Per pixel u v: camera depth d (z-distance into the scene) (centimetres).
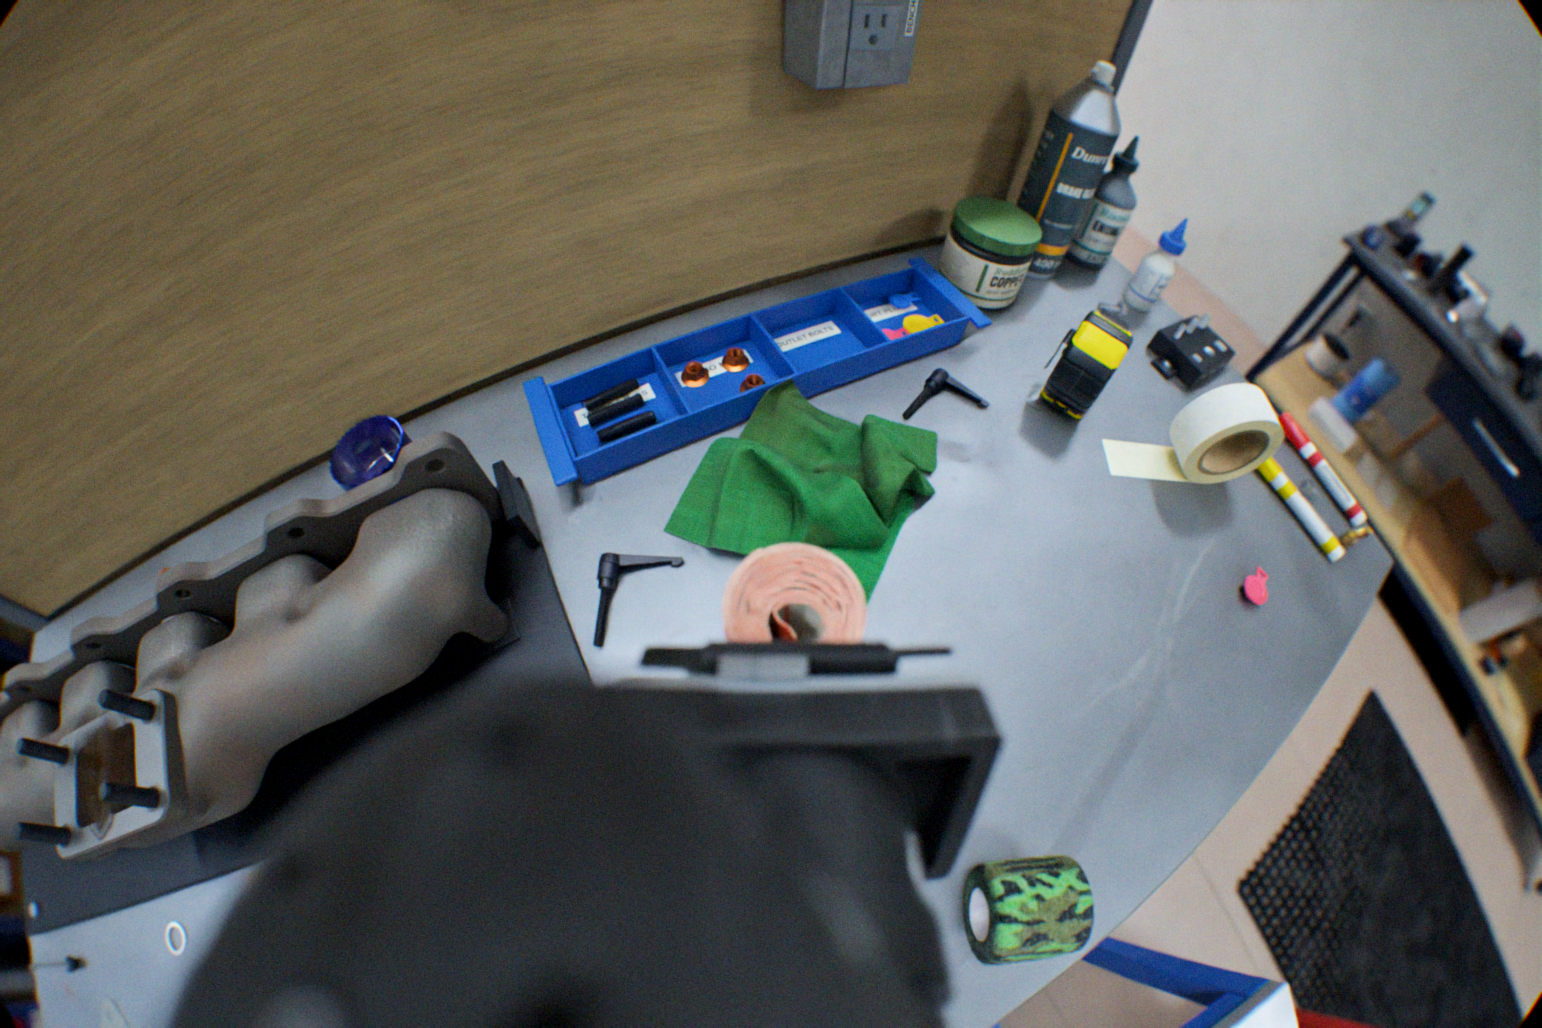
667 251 39.4
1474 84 66.3
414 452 24.1
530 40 22.4
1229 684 29.2
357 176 23.3
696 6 24.7
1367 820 92.1
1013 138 43.7
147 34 11.0
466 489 27.8
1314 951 76.6
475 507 26.8
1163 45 162.4
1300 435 39.0
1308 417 140.3
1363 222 127.5
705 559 33.3
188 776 16.6
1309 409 142.7
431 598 23.4
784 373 38.9
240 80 15.6
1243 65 137.9
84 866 17.9
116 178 14.5
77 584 27.8
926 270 44.0
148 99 13.1
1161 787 26.2
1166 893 91.0
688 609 31.6
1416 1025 57.9
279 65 16.3
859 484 34.7
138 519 28.8
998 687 29.6
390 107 21.4
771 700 13.2
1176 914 88.2
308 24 15.7
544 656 29.1
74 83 9.9
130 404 23.1
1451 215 95.1
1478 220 86.6
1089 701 29.0
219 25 13.0
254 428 31.0
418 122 23.0
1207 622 31.5
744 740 12.0
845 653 14.2
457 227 29.4
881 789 11.8
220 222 20.1
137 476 26.6
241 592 21.8
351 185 23.5
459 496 26.3
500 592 30.9
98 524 26.4
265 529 21.8
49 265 14.3
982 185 47.7
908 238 50.0
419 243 28.8
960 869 24.5
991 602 32.2
